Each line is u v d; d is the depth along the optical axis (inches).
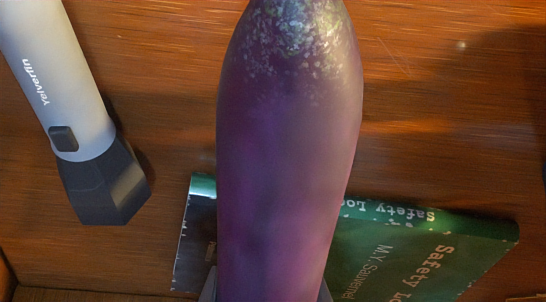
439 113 14.63
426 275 19.67
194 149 16.25
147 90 14.54
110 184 14.90
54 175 17.56
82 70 12.84
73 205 15.33
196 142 16.01
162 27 12.98
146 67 13.94
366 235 17.93
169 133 15.78
